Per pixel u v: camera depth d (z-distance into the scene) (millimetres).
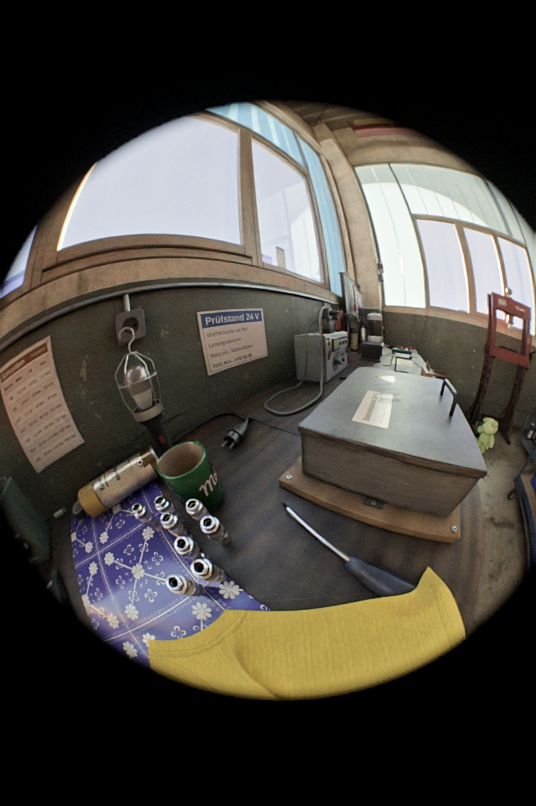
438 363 1717
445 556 85
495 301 615
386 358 1075
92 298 174
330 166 751
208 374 521
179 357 431
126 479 204
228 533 185
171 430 446
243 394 668
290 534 183
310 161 599
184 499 189
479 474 87
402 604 51
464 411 1615
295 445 361
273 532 188
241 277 527
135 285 263
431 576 69
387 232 1344
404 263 1476
